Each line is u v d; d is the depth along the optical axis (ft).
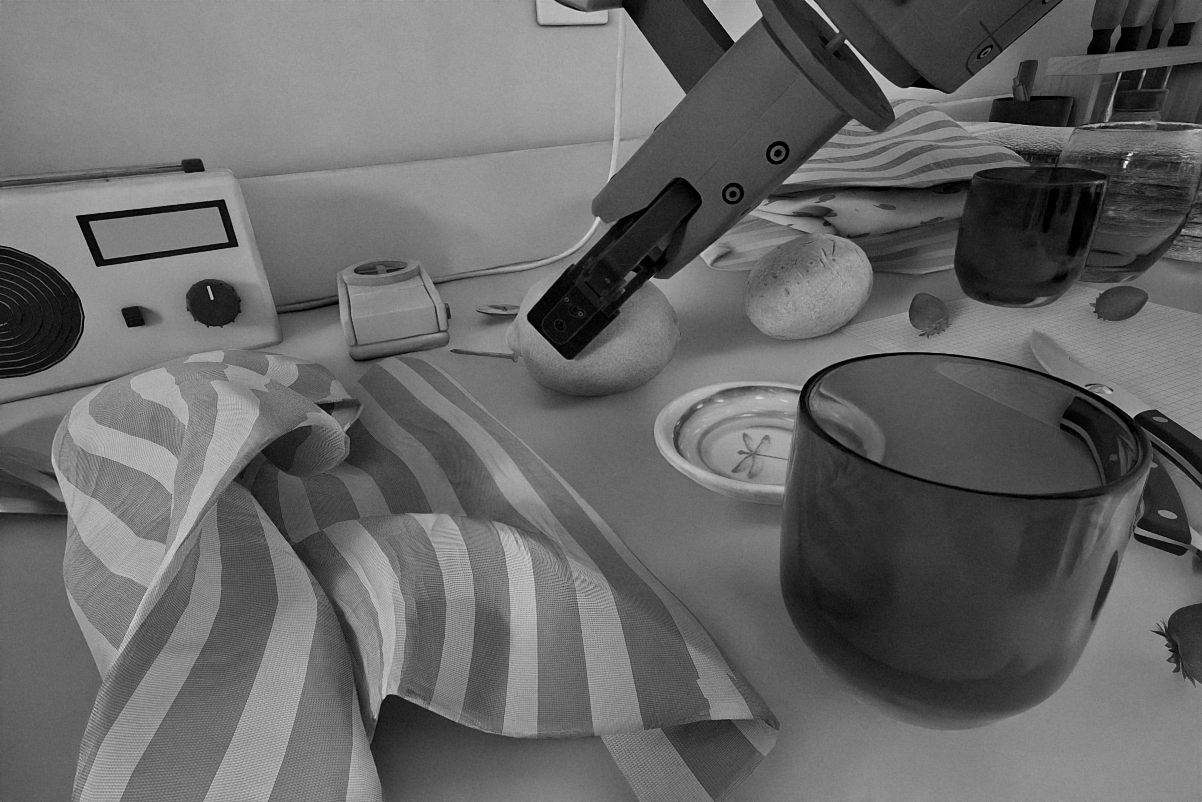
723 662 0.587
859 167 1.840
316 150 1.755
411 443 0.955
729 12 2.176
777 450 0.977
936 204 1.735
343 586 0.635
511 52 1.897
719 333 1.479
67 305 1.300
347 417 0.915
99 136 1.540
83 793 0.464
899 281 1.745
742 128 0.783
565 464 1.022
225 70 1.603
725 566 0.801
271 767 0.503
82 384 1.362
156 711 0.506
